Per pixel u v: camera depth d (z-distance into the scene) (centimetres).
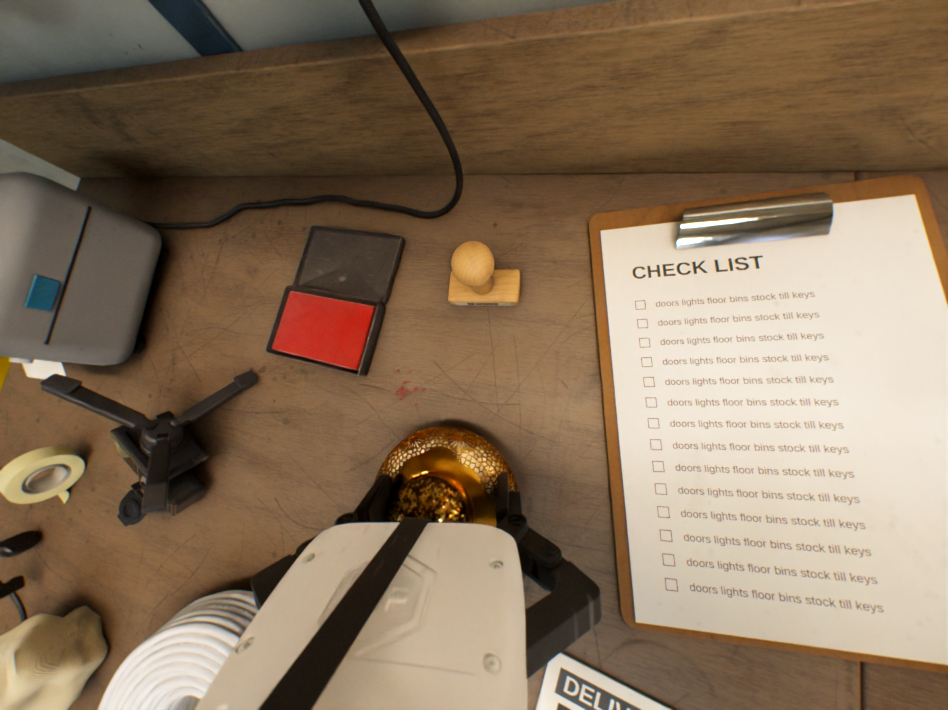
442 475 22.3
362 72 23.3
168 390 36.2
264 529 30.5
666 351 24.9
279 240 36.5
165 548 32.6
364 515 19.2
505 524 16.9
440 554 13.5
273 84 25.6
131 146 37.3
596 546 24.0
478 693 8.8
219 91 27.2
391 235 32.2
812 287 23.5
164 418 28.9
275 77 24.9
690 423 23.7
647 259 26.5
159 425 28.4
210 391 34.9
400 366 30.3
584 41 19.0
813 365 22.6
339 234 34.4
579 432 25.7
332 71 23.6
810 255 23.9
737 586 21.4
